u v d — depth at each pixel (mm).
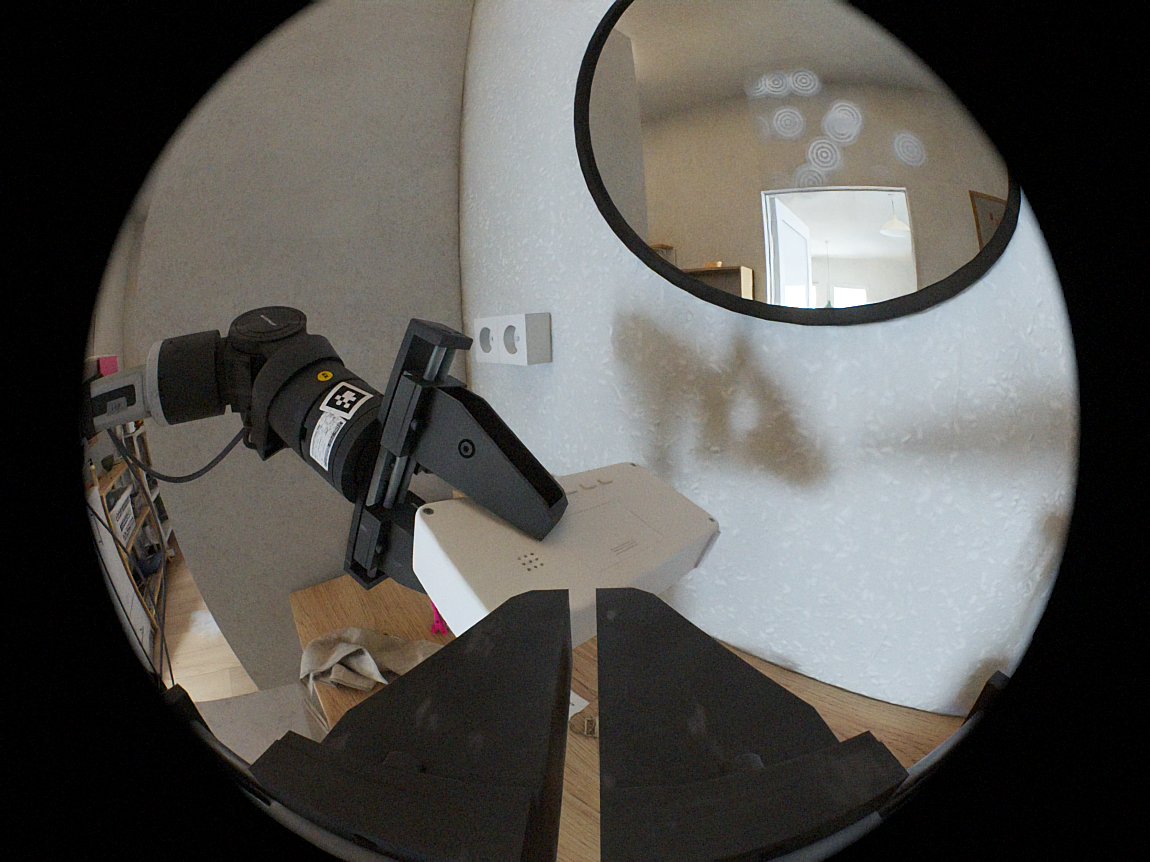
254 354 179
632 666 63
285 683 487
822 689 298
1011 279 135
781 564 340
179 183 251
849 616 287
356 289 536
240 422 435
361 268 533
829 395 282
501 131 503
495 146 521
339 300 520
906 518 242
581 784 239
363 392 180
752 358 328
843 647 292
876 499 262
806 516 314
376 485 176
